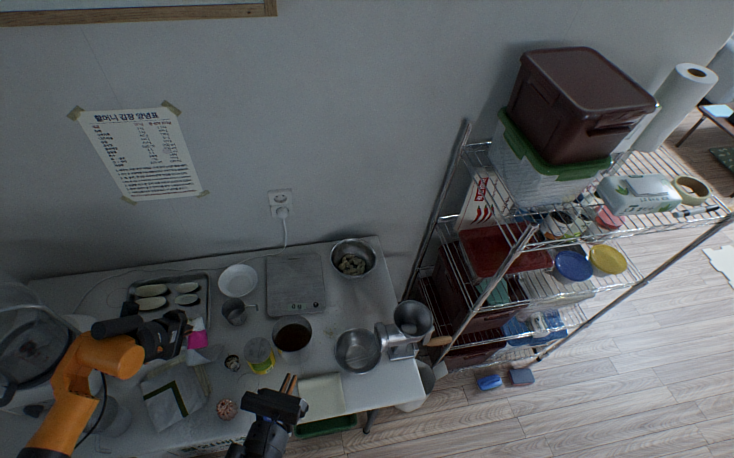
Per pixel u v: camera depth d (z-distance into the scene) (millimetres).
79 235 1143
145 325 811
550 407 1756
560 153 806
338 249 1320
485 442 1656
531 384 1816
